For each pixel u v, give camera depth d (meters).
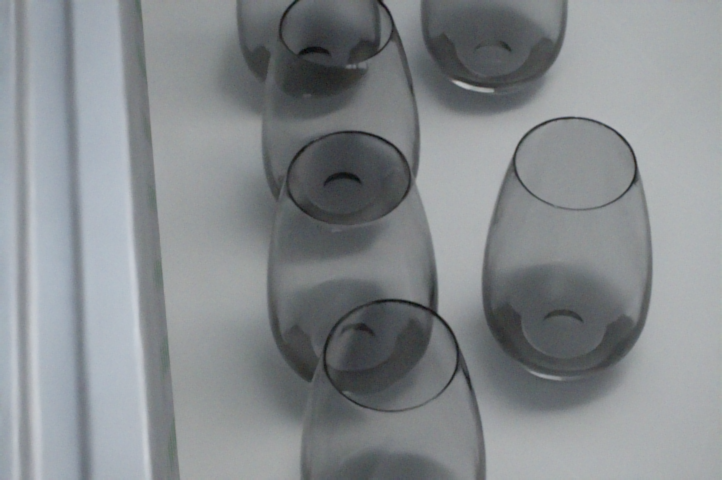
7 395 0.175
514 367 0.923
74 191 0.194
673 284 0.957
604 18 1.101
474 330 0.939
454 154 1.025
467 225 0.989
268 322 0.946
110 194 0.192
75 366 0.183
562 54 1.080
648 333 0.935
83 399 0.175
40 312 0.188
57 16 0.219
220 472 0.883
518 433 0.895
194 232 0.990
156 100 1.061
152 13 1.113
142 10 1.115
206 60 1.083
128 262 0.186
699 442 0.888
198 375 0.924
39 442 0.177
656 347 0.929
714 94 1.054
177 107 1.056
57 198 0.199
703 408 0.902
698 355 0.925
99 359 0.177
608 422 0.898
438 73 1.071
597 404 0.906
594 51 1.081
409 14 1.107
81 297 0.183
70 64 0.207
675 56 1.077
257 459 0.888
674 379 0.915
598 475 0.877
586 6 1.109
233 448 0.893
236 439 0.896
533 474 0.878
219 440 0.896
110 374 0.176
